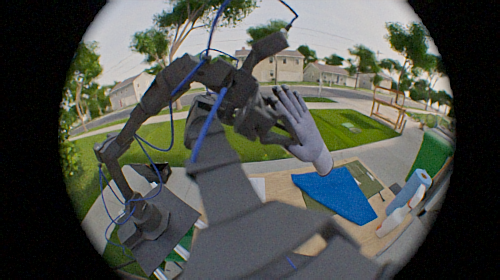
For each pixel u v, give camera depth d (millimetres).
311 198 518
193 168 89
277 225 55
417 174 203
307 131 230
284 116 153
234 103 173
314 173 661
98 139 3127
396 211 213
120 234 191
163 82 131
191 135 131
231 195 77
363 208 393
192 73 126
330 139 2578
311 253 287
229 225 54
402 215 176
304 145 230
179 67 130
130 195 256
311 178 623
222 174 92
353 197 464
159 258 209
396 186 1078
